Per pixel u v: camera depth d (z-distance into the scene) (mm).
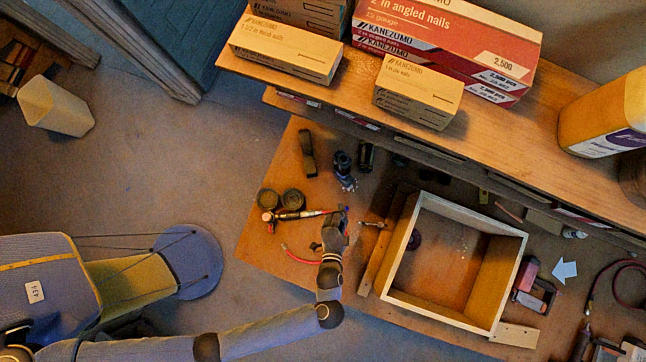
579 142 445
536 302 1127
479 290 1133
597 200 477
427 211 1258
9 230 2328
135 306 1466
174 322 2116
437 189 1268
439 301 1200
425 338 1985
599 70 481
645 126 338
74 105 2187
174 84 1982
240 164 2254
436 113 461
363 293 1192
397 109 509
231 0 2098
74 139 2402
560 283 1165
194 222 2216
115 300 1324
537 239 1202
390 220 1226
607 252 1165
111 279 1388
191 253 2001
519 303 1134
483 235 1225
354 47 550
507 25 444
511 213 1222
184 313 2122
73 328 877
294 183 1313
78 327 886
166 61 1794
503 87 464
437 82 448
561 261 1177
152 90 2404
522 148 502
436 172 1278
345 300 1229
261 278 2125
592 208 476
